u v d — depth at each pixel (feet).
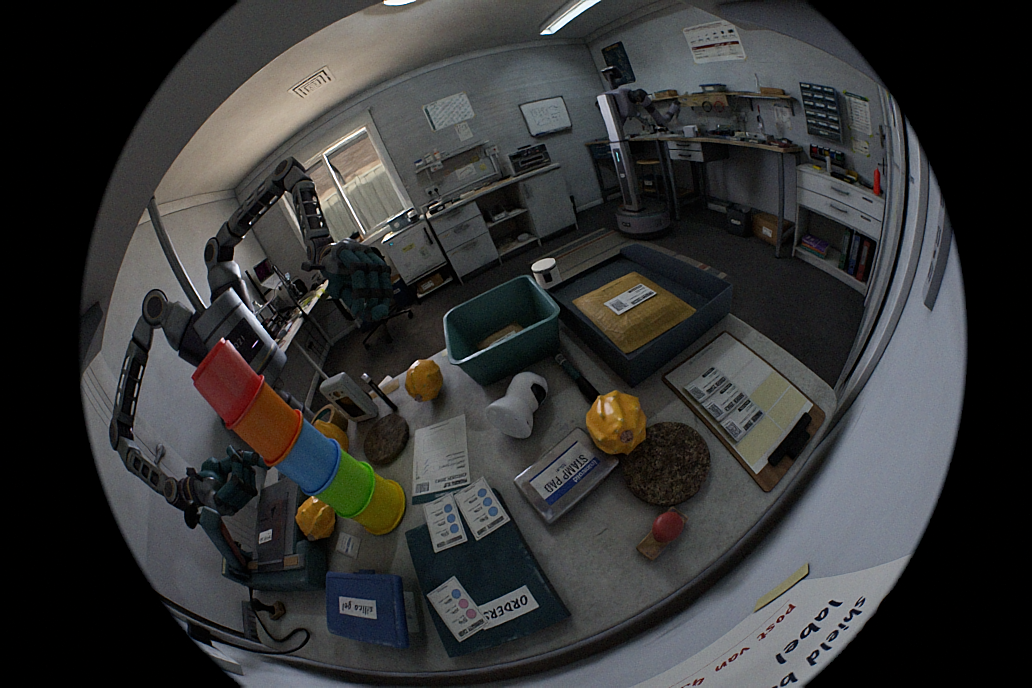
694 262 5.818
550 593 0.667
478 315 1.947
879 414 0.280
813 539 0.247
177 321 1.288
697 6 0.222
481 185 9.268
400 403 1.781
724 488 0.761
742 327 1.251
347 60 3.239
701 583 0.728
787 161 3.913
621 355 1.193
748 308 4.203
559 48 6.714
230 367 0.549
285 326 5.505
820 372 2.623
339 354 8.938
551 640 0.557
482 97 7.343
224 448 3.106
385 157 7.391
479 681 0.513
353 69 3.831
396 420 1.599
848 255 3.104
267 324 5.480
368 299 1.739
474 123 7.855
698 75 4.439
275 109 3.151
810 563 0.182
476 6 3.035
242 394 0.578
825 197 2.815
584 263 7.415
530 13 3.927
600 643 0.657
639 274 1.893
